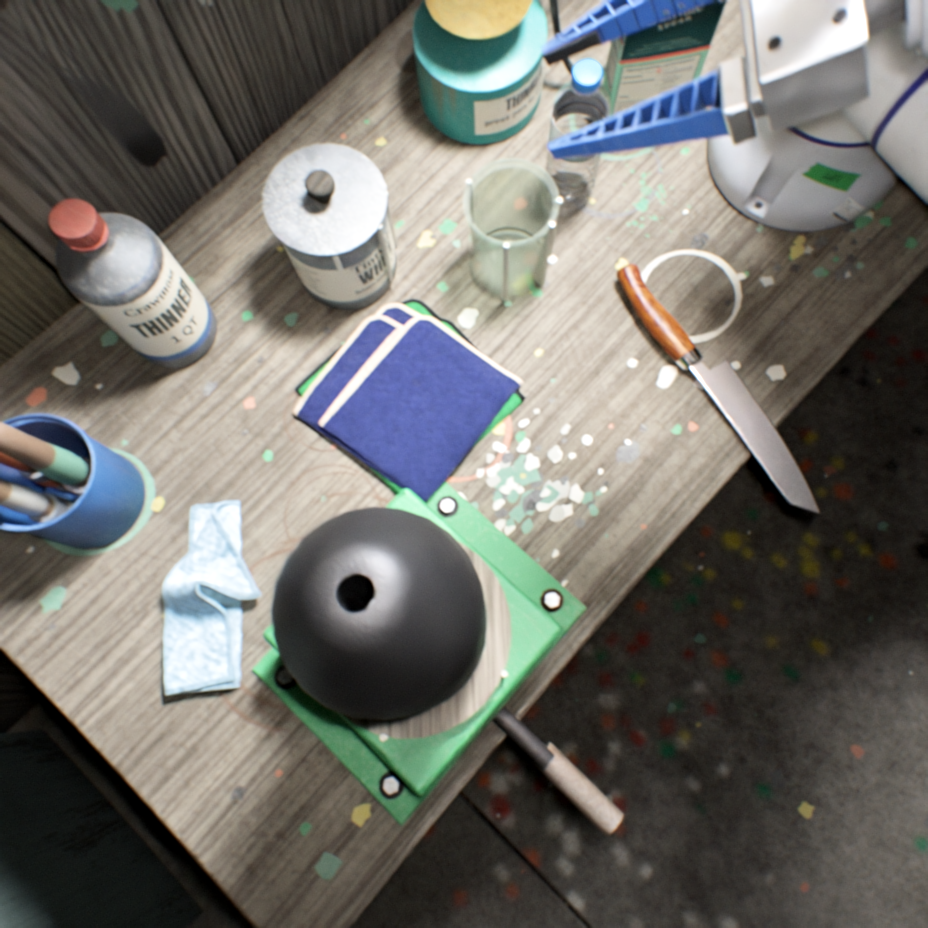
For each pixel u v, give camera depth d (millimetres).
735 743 1567
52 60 720
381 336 863
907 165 708
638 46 805
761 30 400
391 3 993
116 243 710
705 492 820
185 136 880
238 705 776
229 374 867
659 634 1622
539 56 860
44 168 781
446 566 444
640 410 845
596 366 859
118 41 753
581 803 769
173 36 806
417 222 910
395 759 665
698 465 827
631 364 858
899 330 1781
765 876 1510
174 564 814
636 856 1521
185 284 789
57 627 801
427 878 1519
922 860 1514
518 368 861
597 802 768
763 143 836
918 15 384
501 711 709
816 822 1531
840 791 1544
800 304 871
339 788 755
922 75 664
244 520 824
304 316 883
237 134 935
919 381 1749
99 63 753
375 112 948
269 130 971
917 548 1657
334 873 737
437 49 857
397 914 1506
